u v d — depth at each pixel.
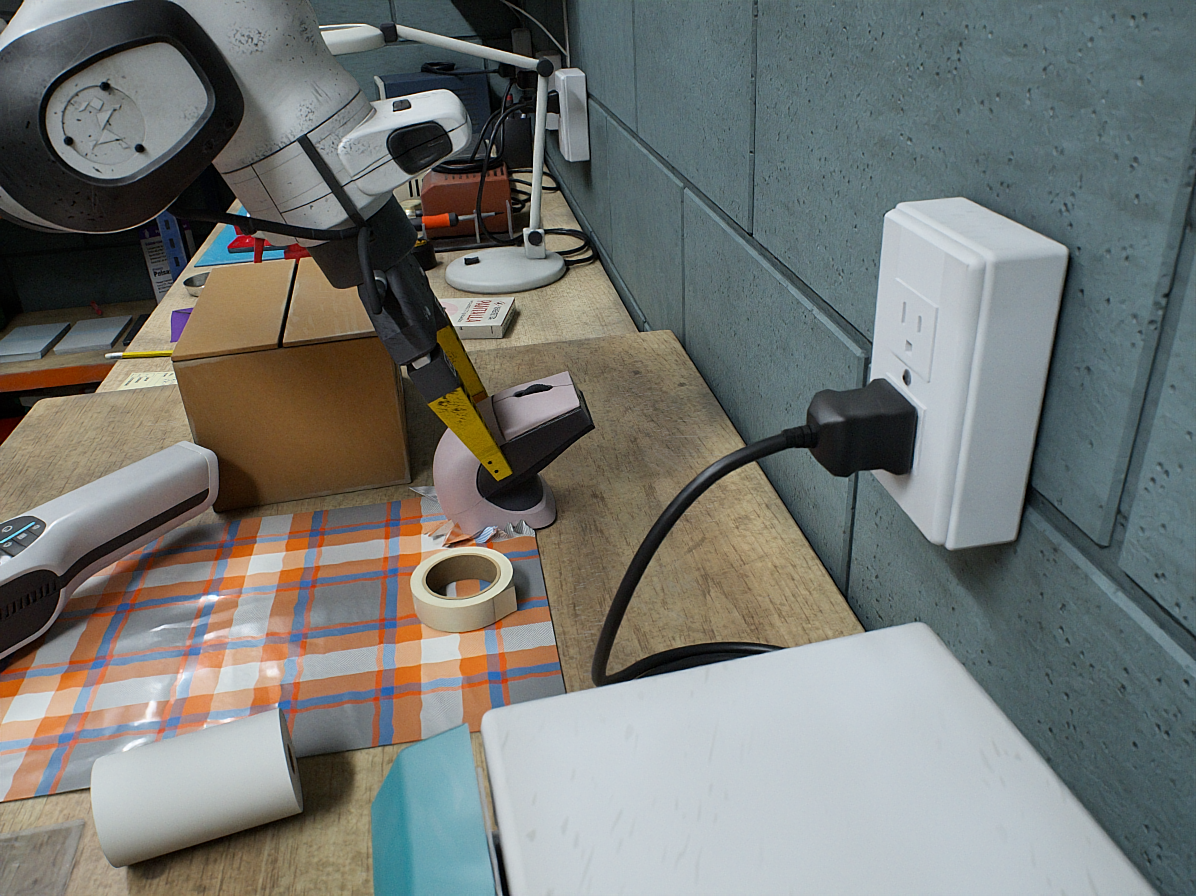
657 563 0.594
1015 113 0.339
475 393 0.651
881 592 0.512
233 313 0.687
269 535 0.642
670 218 0.908
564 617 0.552
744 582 0.573
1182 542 0.281
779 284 0.616
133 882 0.406
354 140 0.484
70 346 2.058
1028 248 0.314
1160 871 0.308
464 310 1.169
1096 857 0.235
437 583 0.577
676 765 0.269
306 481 0.679
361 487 0.690
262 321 0.668
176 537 0.646
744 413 0.737
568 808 0.257
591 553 0.608
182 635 0.551
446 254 1.446
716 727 0.281
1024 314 0.322
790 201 0.579
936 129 0.395
